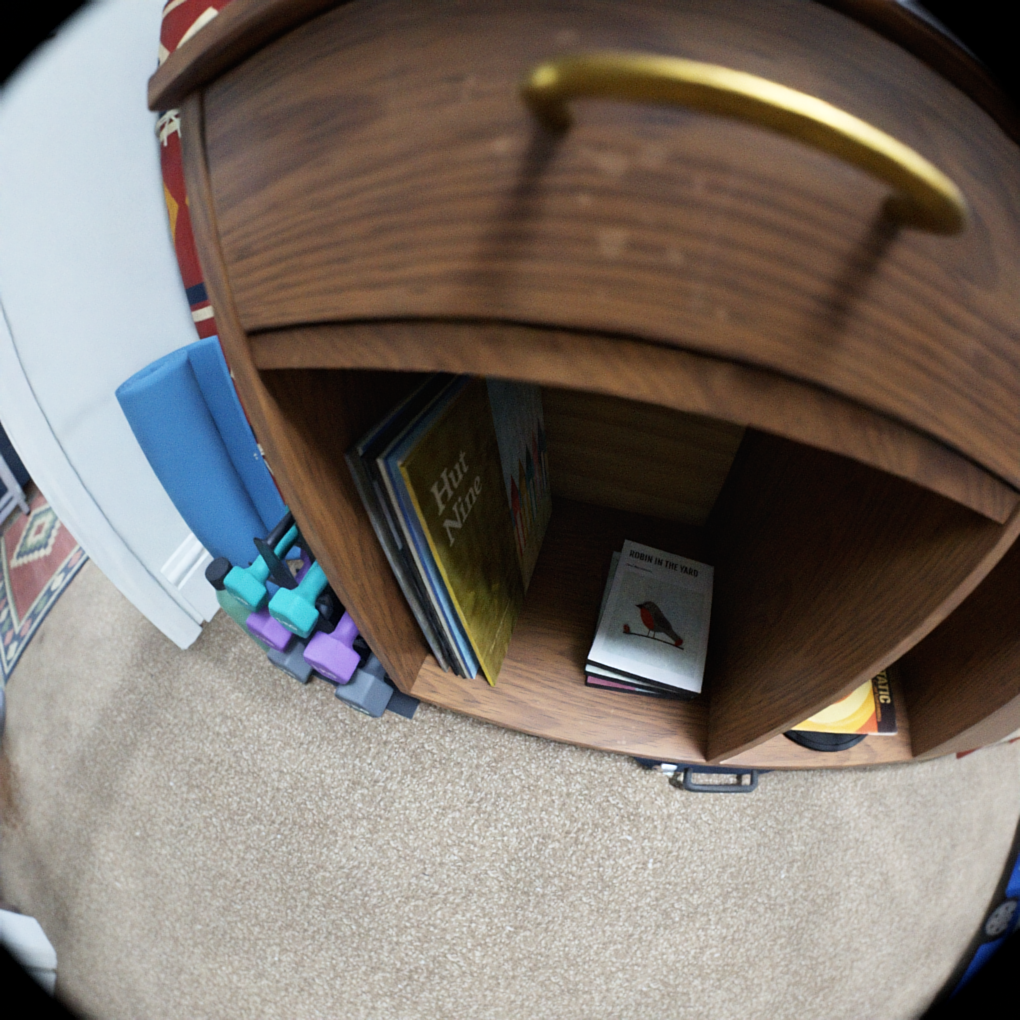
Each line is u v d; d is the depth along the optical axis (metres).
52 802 0.223
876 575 0.164
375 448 0.224
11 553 0.713
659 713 0.384
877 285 0.052
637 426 0.518
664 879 0.335
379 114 0.060
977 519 0.081
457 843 0.398
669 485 0.567
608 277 0.082
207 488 0.472
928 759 0.317
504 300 0.095
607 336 0.097
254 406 0.155
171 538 0.550
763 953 0.192
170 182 0.250
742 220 0.059
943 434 0.063
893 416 0.077
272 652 0.493
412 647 0.398
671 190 0.061
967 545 0.087
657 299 0.082
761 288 0.069
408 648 0.387
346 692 0.458
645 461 0.553
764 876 0.297
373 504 0.253
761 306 0.072
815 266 0.058
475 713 0.396
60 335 0.241
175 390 0.373
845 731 0.307
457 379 0.293
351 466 0.225
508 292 0.093
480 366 0.115
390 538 0.280
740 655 0.346
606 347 0.098
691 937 0.253
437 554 0.261
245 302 0.115
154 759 0.405
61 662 0.479
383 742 0.507
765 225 0.058
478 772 0.478
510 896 0.339
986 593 0.201
